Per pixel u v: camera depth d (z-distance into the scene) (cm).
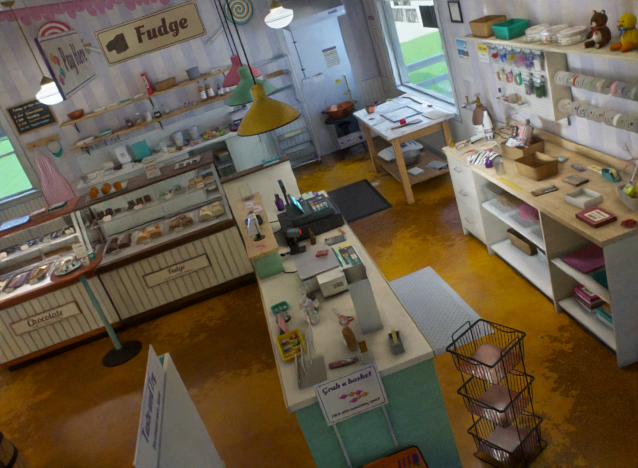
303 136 926.7
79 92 842.1
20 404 531.9
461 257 535.0
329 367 289.3
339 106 898.5
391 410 287.8
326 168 877.5
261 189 573.0
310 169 895.8
